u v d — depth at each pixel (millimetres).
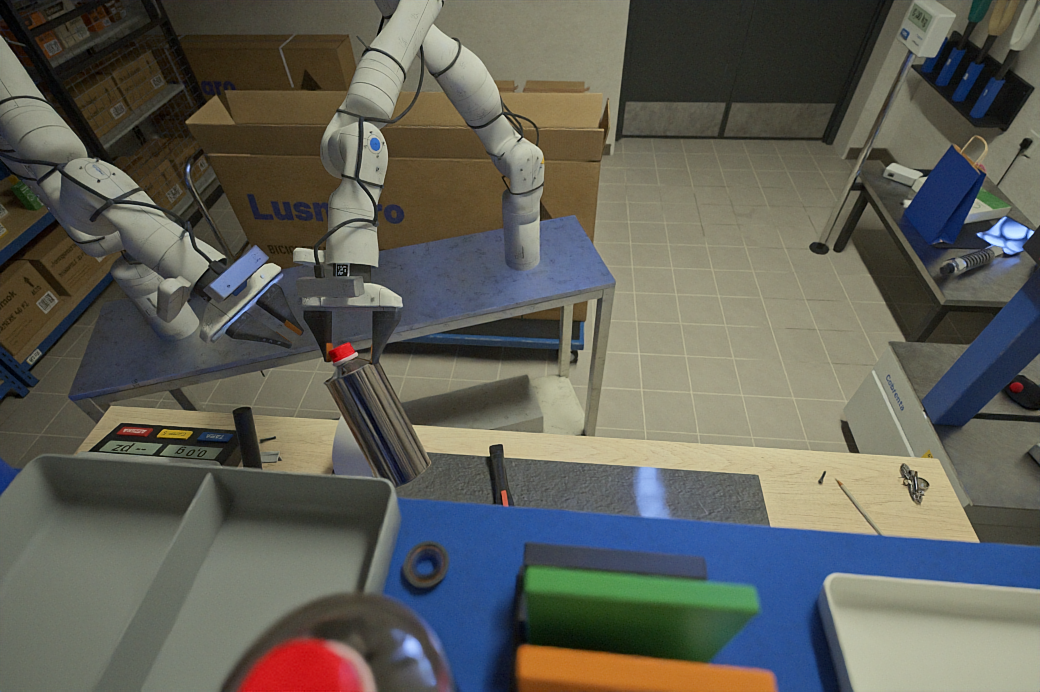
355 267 767
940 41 2018
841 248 2829
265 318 1295
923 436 1615
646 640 280
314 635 200
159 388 1200
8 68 691
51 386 2383
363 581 396
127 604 390
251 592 393
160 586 365
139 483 441
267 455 980
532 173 1191
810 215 3089
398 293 1342
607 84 3309
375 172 768
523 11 3058
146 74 2950
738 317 2541
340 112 789
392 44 797
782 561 399
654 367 2347
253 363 1222
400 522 421
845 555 400
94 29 2612
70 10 2352
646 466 1014
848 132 3437
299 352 1233
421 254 1448
